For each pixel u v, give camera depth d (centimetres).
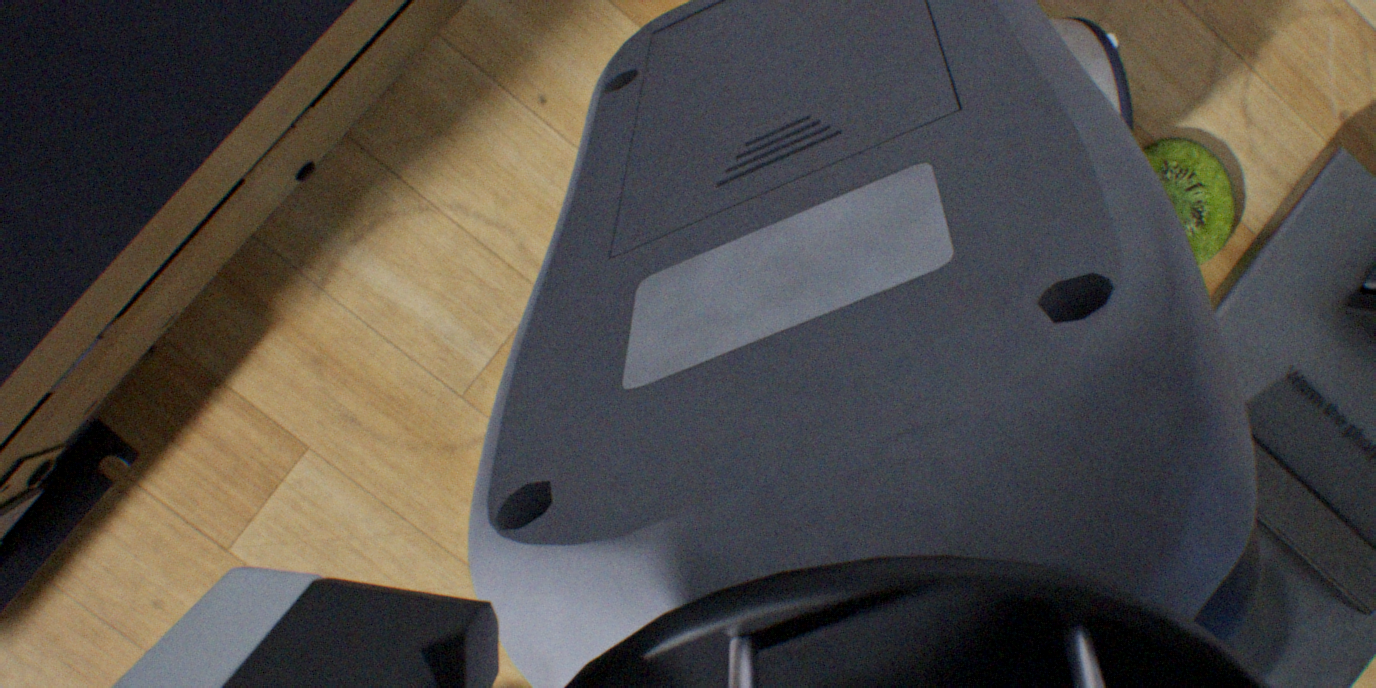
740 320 10.3
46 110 19.0
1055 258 9.0
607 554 8.8
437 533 41.0
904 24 13.5
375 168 39.7
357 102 29.0
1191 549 8.3
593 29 40.2
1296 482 41.1
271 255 39.5
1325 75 43.8
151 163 19.4
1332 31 43.7
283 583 7.0
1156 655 6.6
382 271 40.0
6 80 18.9
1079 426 8.0
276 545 40.4
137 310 24.7
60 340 20.3
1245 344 42.4
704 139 13.6
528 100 40.1
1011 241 9.4
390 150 39.7
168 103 19.4
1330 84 43.9
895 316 9.4
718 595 6.7
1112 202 9.2
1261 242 42.5
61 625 39.6
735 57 15.1
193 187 20.3
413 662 6.4
